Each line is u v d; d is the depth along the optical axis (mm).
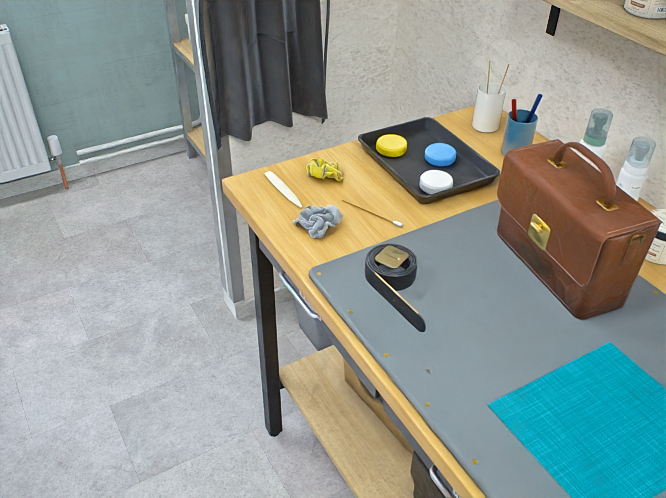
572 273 1108
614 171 1491
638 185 1326
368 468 1675
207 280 2555
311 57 1877
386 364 1067
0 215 2843
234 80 1804
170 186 3020
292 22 1806
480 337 1113
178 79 2935
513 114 1490
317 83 1922
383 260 1197
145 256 2655
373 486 1638
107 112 2959
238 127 1891
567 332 1124
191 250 2687
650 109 1363
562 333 1122
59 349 2286
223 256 2281
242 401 2131
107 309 2432
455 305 1169
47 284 2527
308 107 1984
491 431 974
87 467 1949
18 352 2274
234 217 2138
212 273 2585
